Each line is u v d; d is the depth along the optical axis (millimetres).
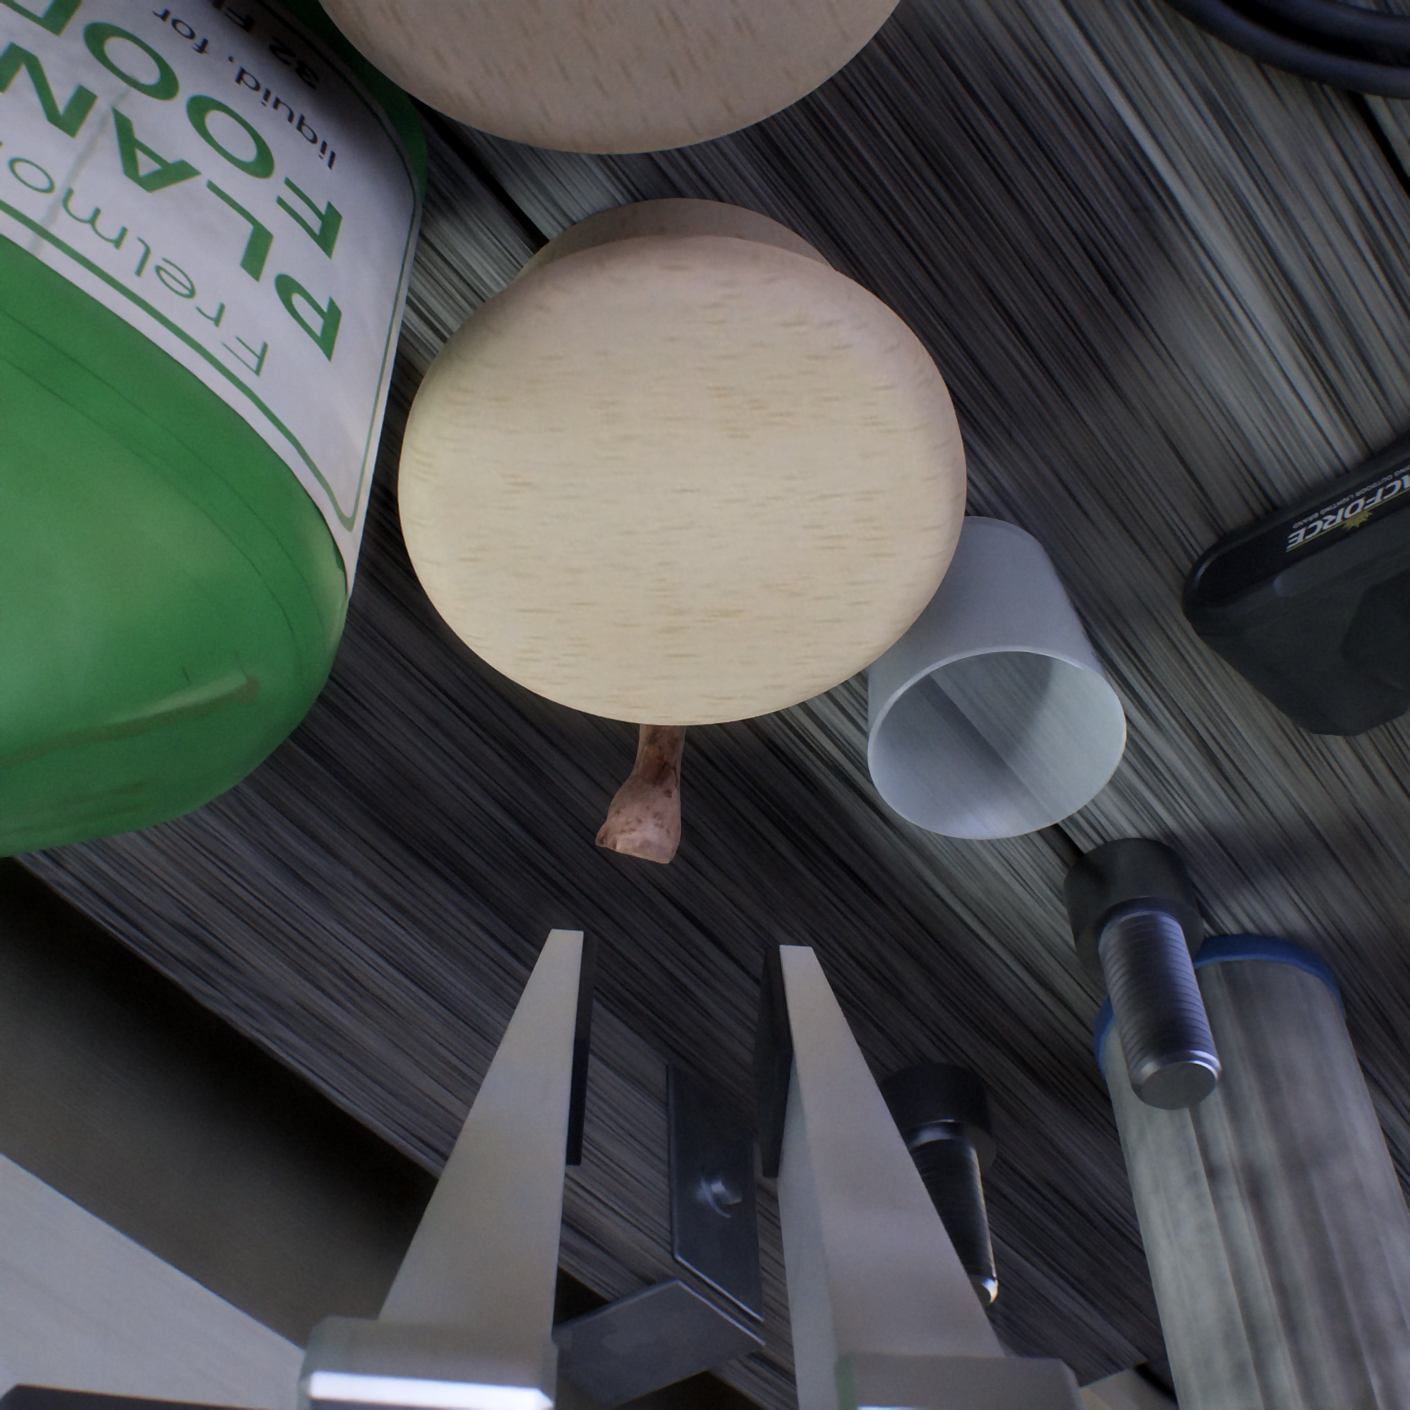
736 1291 487
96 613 215
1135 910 469
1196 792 474
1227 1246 440
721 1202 501
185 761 232
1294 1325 417
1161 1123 477
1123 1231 582
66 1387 351
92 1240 377
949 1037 525
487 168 371
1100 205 379
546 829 474
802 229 381
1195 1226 450
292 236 280
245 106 291
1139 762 467
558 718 453
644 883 486
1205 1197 452
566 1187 452
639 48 296
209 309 250
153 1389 369
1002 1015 520
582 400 334
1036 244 384
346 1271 477
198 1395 379
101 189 247
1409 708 460
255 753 246
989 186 376
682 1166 497
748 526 350
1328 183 377
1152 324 395
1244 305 393
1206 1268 441
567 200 375
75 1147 423
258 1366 397
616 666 369
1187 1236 451
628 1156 482
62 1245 370
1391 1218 443
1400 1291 424
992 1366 184
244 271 262
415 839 475
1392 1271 427
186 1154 451
